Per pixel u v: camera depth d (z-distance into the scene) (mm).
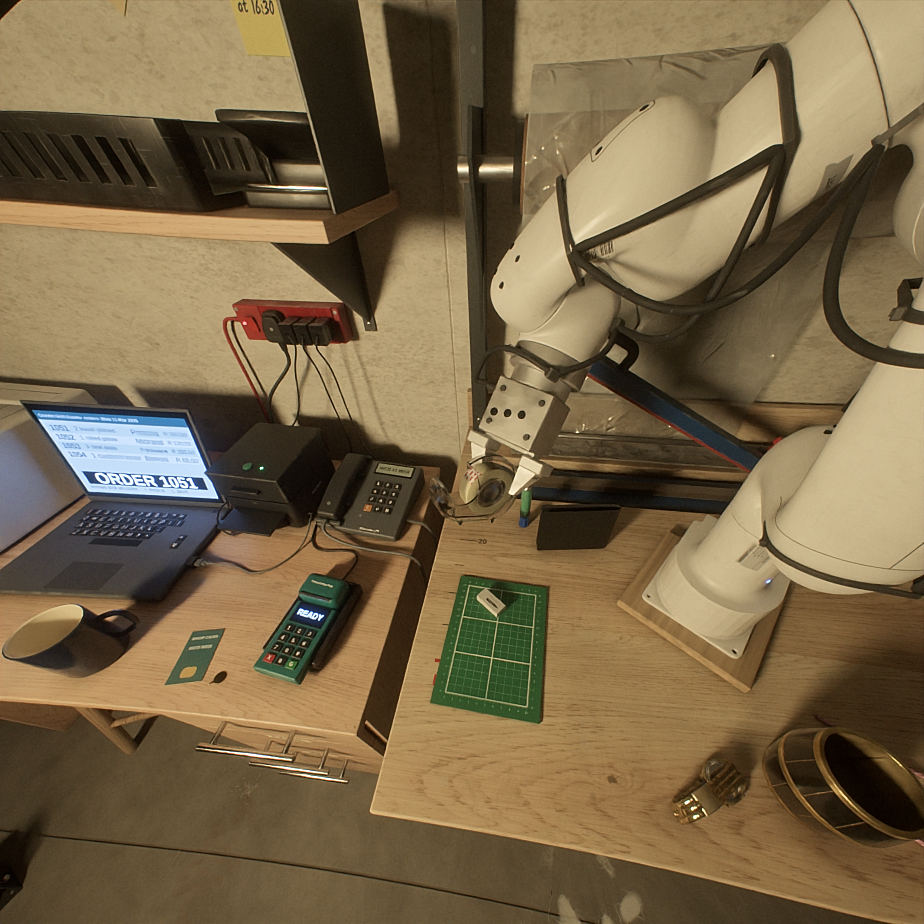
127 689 568
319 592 613
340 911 902
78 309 786
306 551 747
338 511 761
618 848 343
